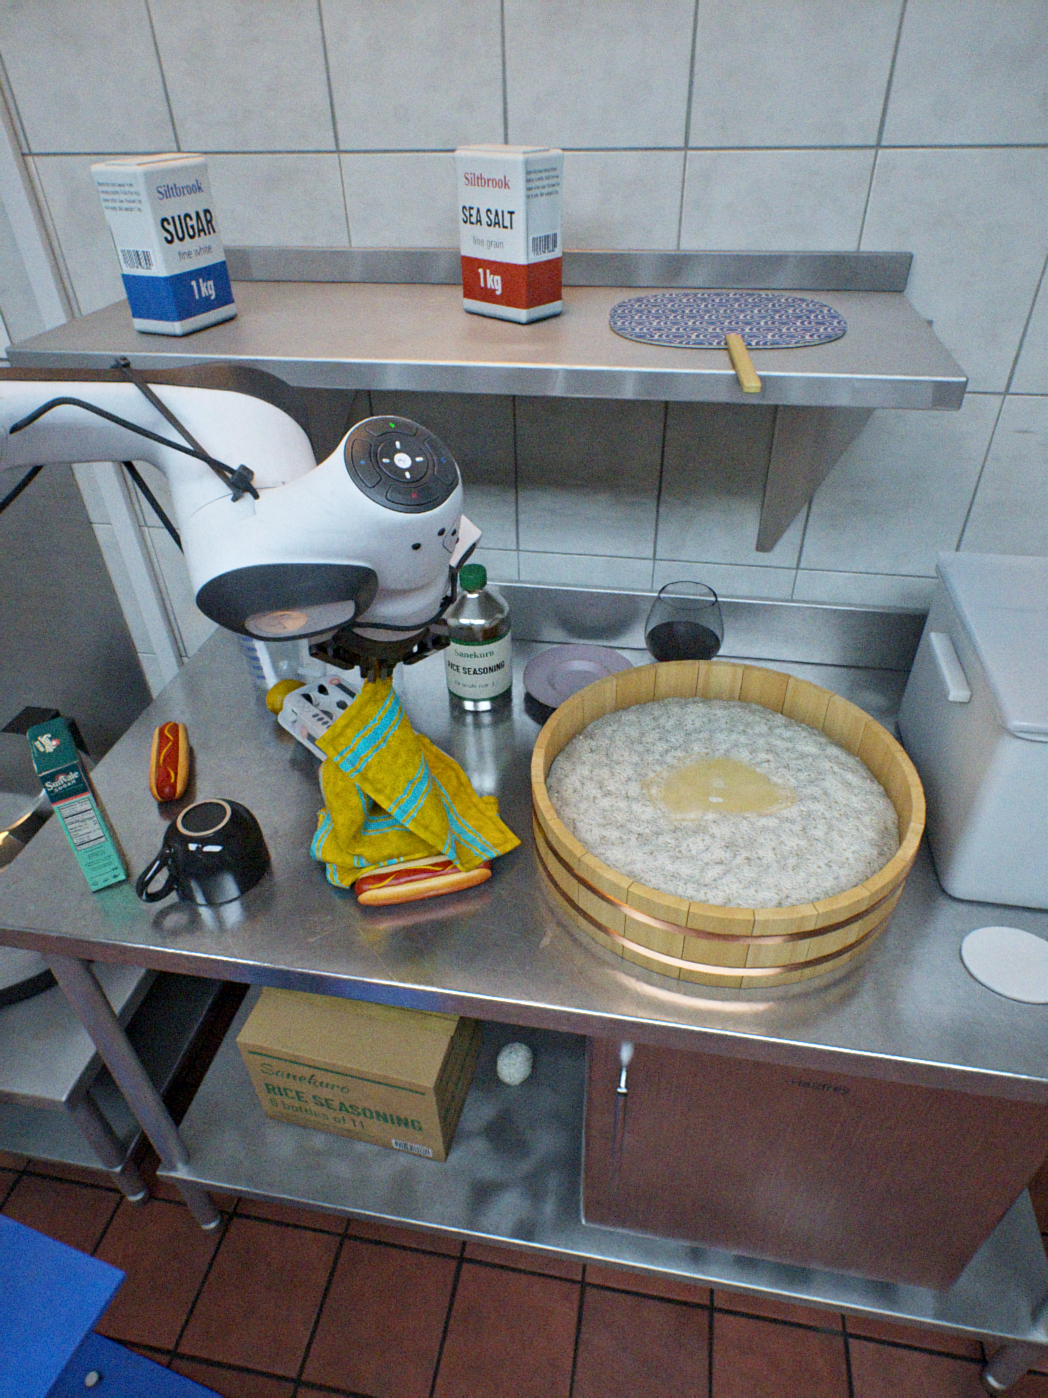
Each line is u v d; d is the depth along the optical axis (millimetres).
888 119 901
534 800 928
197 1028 1623
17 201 1089
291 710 1106
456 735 1163
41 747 881
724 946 803
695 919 790
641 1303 1377
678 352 800
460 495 537
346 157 1013
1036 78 861
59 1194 1530
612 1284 1399
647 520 1218
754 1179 1042
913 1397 1275
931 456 1097
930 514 1141
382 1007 1289
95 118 1036
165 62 988
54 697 1645
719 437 1130
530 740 1151
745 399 765
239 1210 1502
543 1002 831
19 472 1352
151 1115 1226
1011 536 1139
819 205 957
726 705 1109
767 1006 823
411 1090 1212
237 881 932
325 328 900
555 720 1015
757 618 1253
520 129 965
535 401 1146
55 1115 1490
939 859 941
